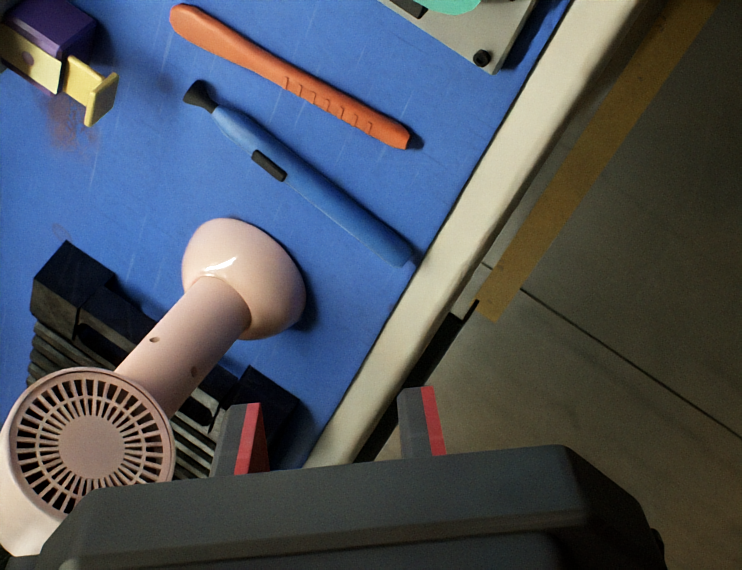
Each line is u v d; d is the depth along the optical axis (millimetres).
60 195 726
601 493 222
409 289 629
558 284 1810
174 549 210
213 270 646
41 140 701
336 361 694
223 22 573
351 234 602
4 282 821
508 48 494
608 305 1787
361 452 928
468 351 2003
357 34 538
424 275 616
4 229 780
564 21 484
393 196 589
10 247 790
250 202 644
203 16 569
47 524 541
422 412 277
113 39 618
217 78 598
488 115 530
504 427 2079
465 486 219
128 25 606
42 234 762
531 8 478
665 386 1836
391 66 540
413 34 523
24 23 593
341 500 219
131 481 562
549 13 483
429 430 267
